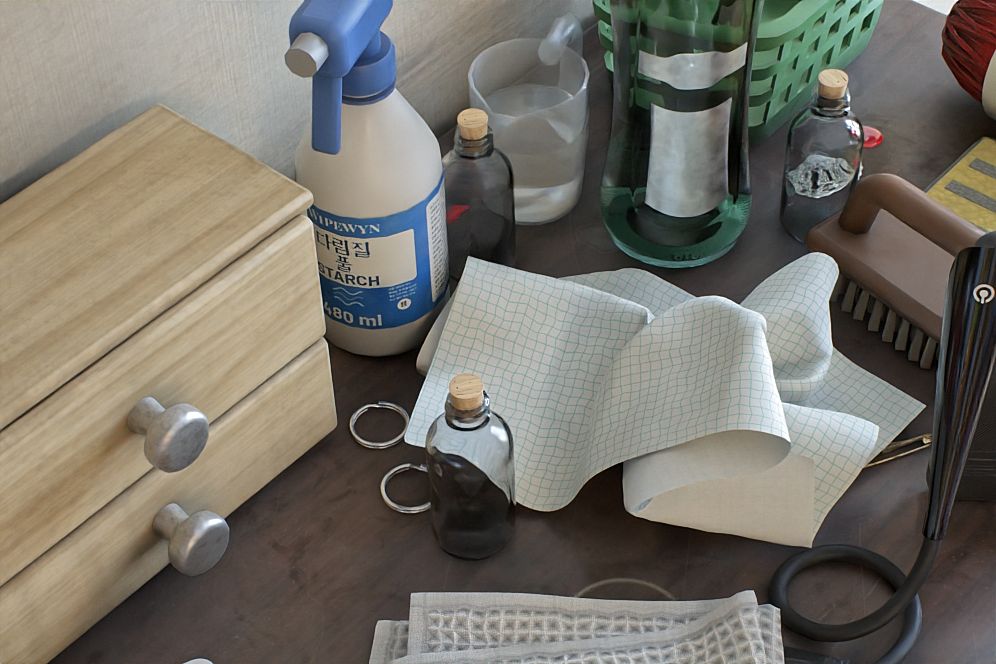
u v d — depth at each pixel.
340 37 0.856
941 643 0.877
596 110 1.148
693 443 0.878
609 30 1.144
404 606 0.898
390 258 0.958
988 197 1.066
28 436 0.788
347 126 0.921
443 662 0.853
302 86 1.032
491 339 0.981
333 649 0.882
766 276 1.046
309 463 0.960
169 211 0.866
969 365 0.810
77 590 0.862
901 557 0.912
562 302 0.992
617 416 0.914
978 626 0.883
